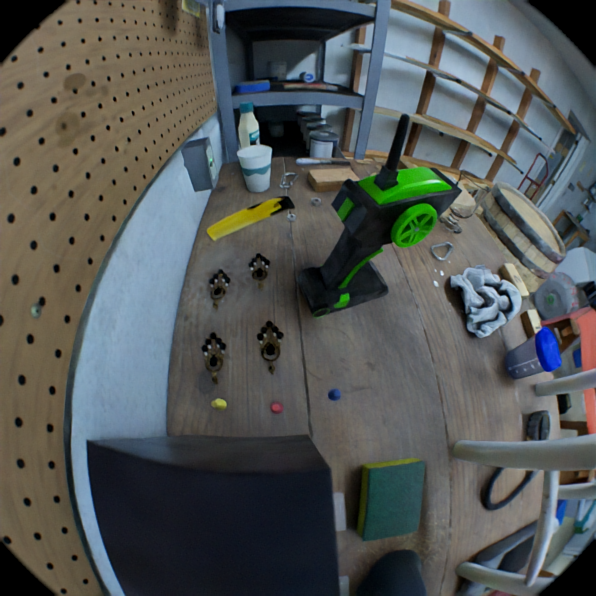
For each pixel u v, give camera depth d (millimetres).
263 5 153
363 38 526
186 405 234
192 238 381
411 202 163
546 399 207
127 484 64
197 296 312
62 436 63
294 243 366
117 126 109
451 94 781
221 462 94
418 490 156
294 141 854
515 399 222
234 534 59
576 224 1153
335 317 299
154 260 248
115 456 71
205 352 266
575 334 480
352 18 236
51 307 78
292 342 281
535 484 122
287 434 223
